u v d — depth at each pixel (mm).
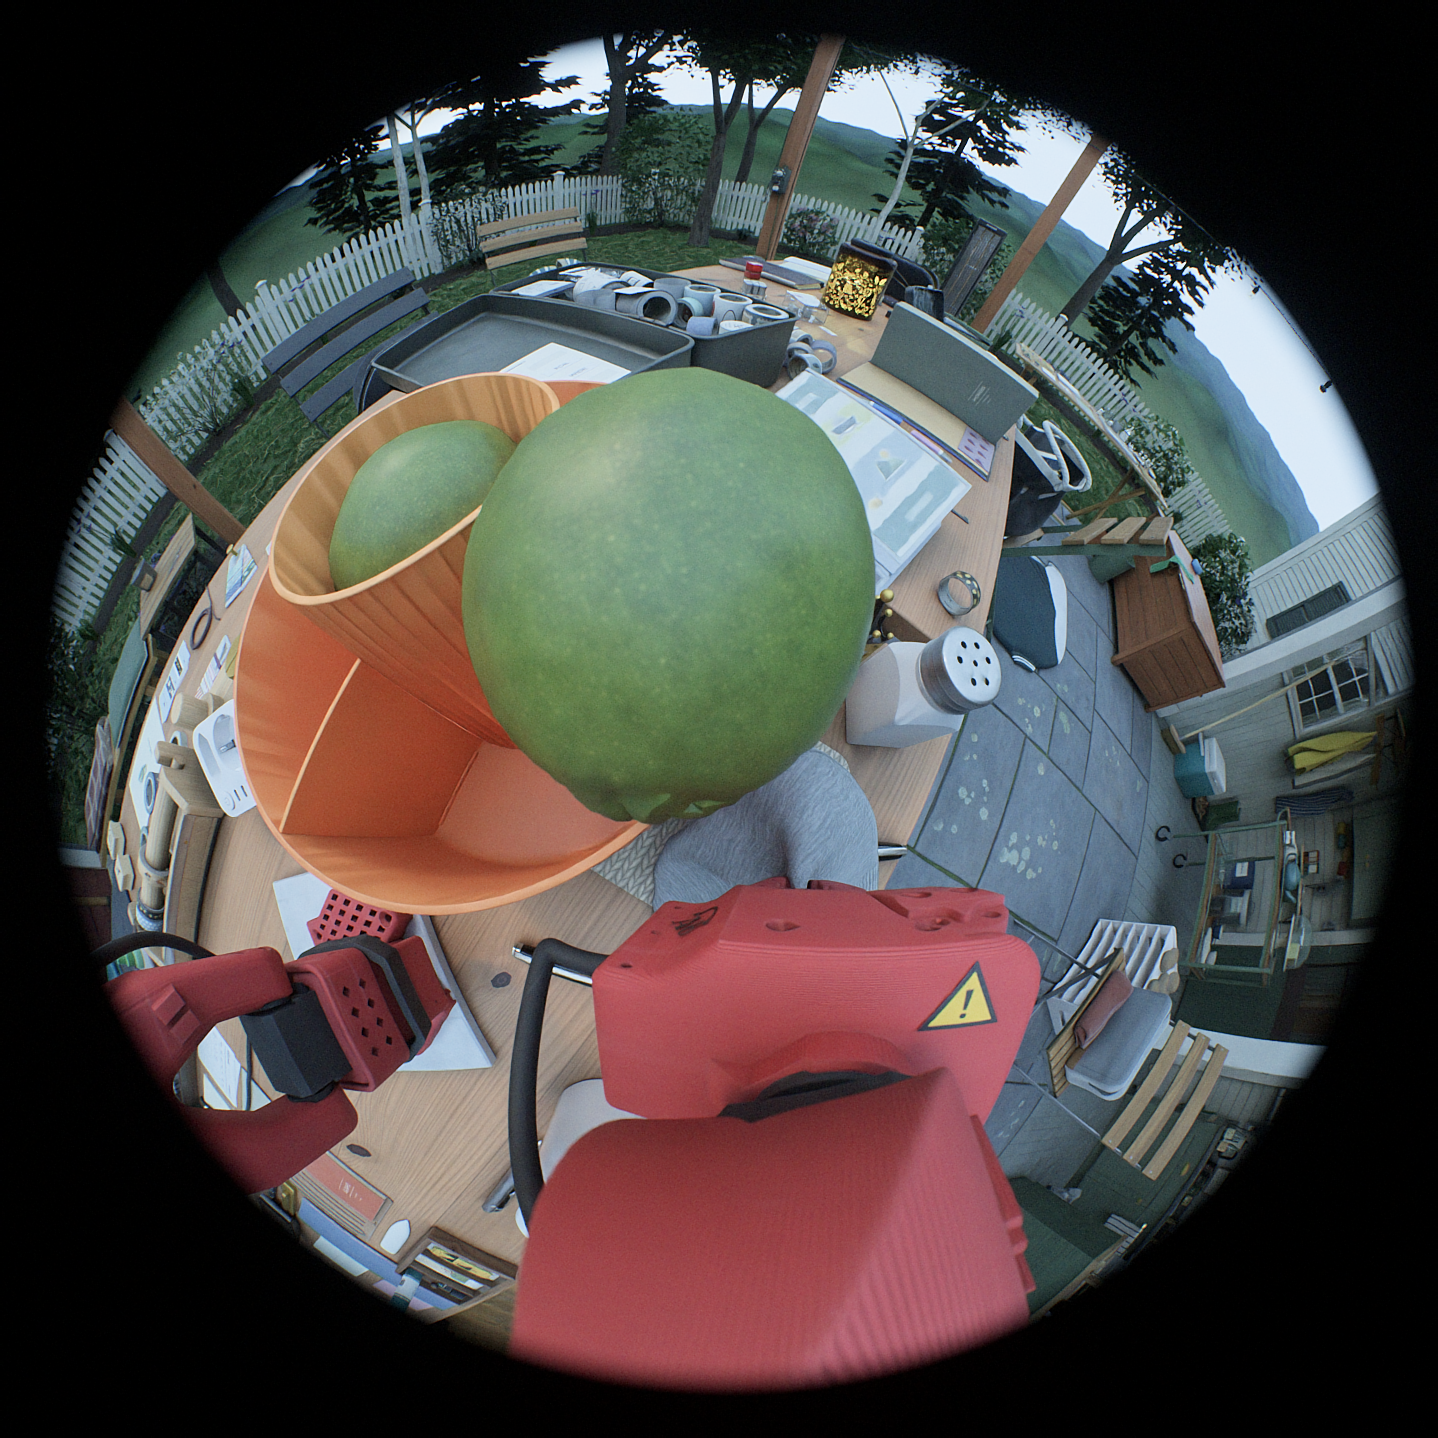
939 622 276
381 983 87
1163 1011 341
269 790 60
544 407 74
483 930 168
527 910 177
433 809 132
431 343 219
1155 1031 319
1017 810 1094
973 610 289
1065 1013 836
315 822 67
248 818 136
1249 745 988
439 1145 104
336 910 126
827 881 120
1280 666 596
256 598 67
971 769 1095
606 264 259
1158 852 1237
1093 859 1118
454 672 82
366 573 61
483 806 148
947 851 1010
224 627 157
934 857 999
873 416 253
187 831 84
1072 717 1267
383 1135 90
